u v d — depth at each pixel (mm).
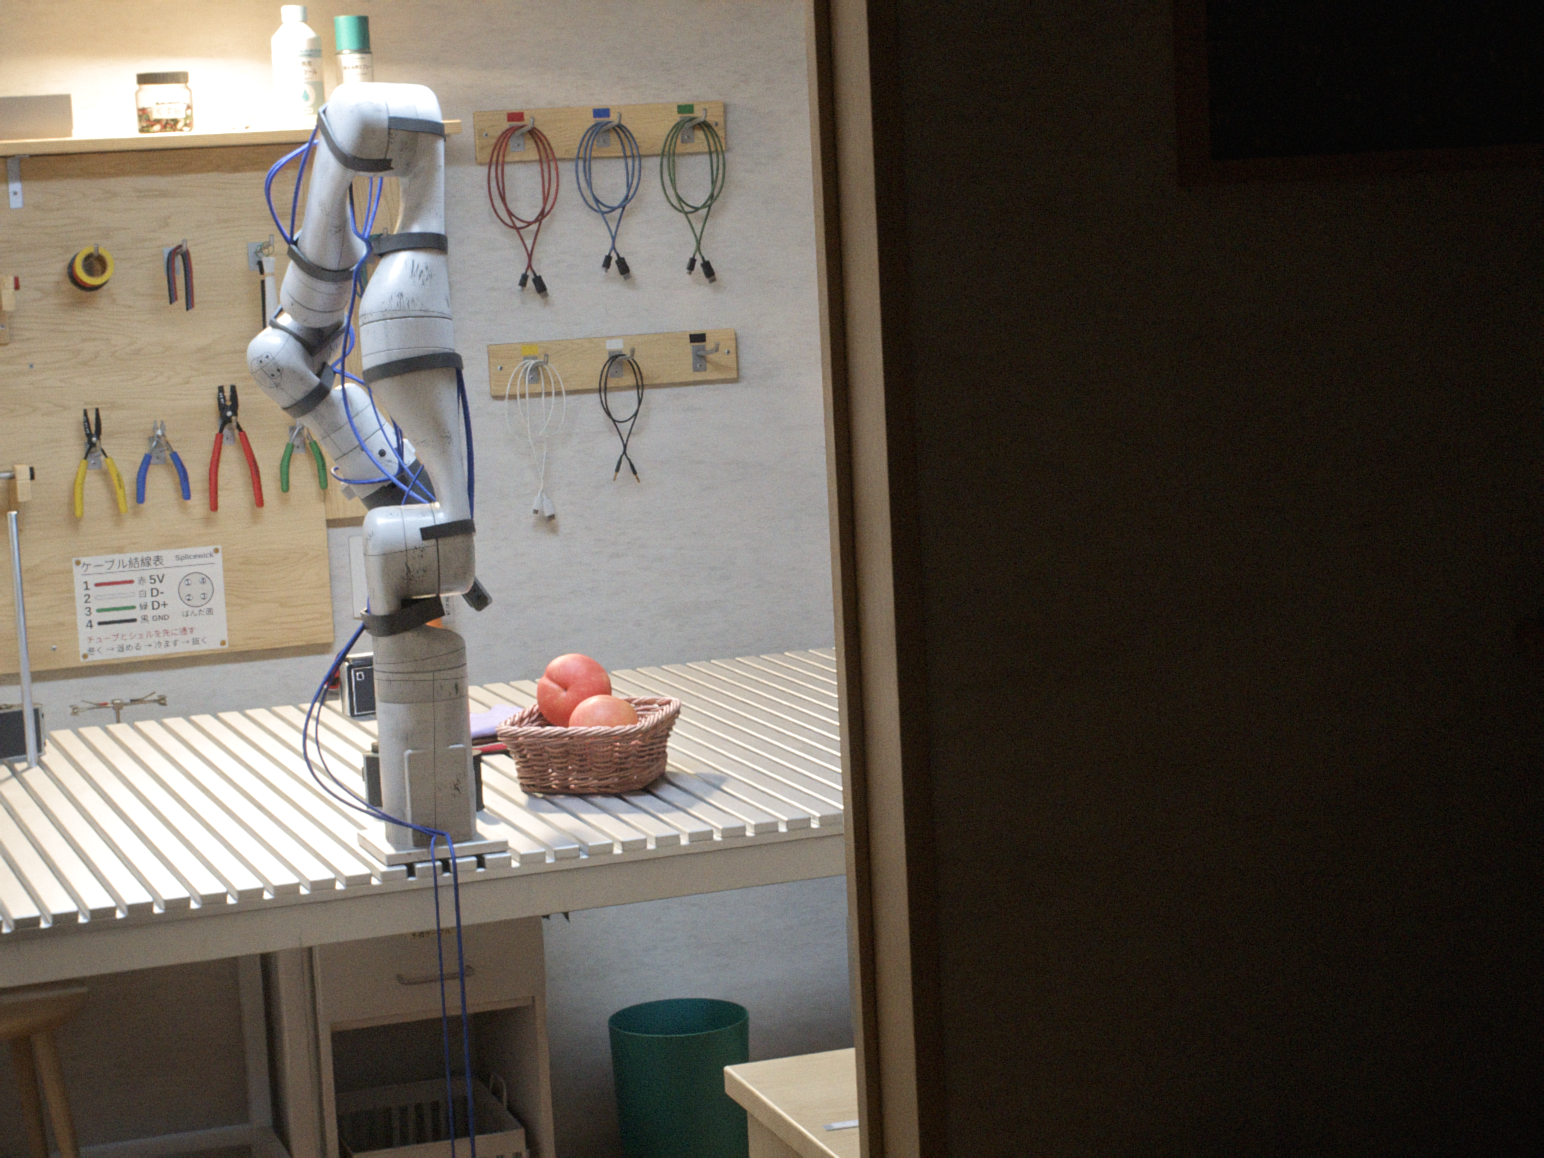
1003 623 2048
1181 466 2077
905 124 1990
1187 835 2107
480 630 4757
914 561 2015
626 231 4764
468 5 4652
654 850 3196
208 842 3272
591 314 4761
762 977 4962
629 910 4880
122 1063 4653
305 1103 4315
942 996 2062
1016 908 2072
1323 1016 2155
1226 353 2079
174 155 4509
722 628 4880
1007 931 2072
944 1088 2061
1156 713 2090
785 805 3310
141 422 4534
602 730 3380
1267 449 2096
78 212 4475
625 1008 4815
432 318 3136
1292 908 2138
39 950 3001
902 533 2010
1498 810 2182
